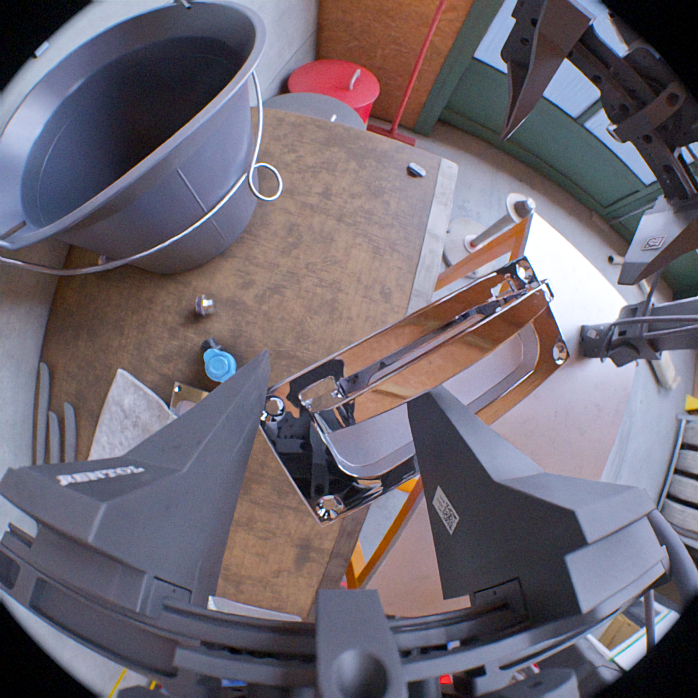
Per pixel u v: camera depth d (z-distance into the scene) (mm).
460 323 111
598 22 344
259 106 230
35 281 259
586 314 386
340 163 365
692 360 1660
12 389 243
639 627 990
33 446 285
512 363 127
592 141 947
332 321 355
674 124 51
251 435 84
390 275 366
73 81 133
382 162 373
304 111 622
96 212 127
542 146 1194
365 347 106
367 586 325
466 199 1318
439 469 74
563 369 374
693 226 59
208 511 56
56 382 300
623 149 867
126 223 168
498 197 1347
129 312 323
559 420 370
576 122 900
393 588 329
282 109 615
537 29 52
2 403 222
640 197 1062
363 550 1182
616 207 1273
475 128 1282
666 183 76
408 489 997
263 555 330
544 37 53
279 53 639
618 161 951
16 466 244
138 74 185
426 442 83
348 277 360
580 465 376
